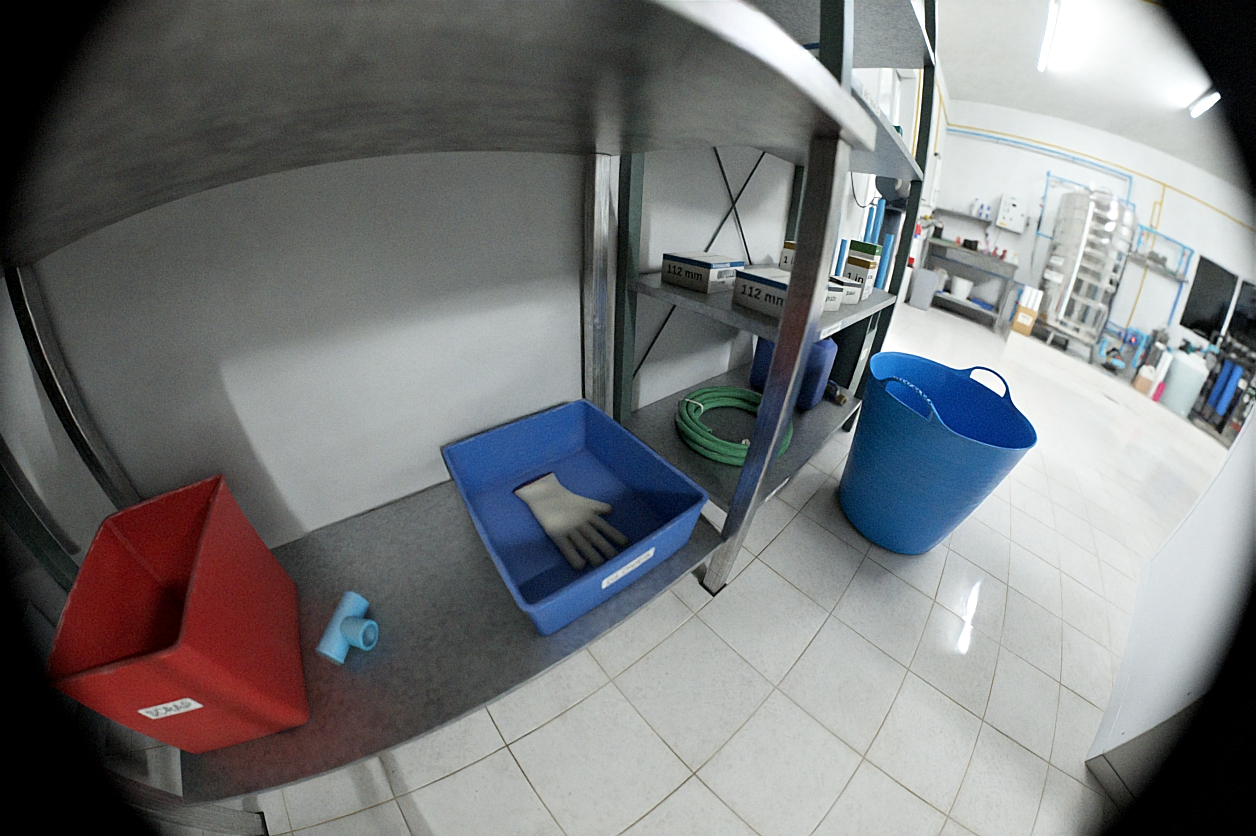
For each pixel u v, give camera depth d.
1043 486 0.799
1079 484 0.766
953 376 0.747
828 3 0.248
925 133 0.648
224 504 0.265
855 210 1.492
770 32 0.133
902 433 0.584
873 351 0.997
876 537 0.694
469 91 0.197
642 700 0.451
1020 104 1.870
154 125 0.062
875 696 0.406
